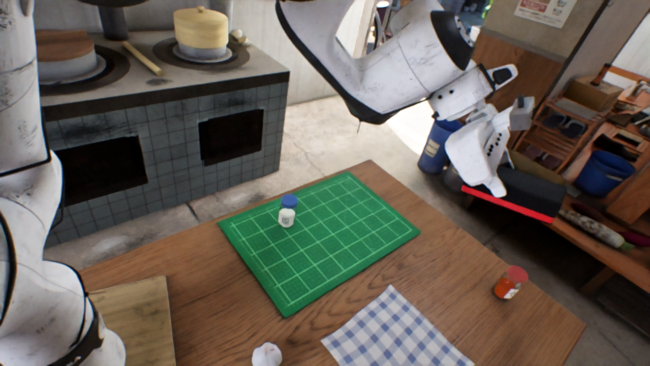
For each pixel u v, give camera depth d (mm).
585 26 1720
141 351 582
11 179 321
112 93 1308
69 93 1260
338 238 861
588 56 2499
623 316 1667
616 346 1570
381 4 4215
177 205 1808
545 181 552
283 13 349
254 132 1829
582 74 2699
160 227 1679
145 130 1454
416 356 663
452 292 794
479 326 737
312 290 734
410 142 2712
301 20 336
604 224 1840
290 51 2549
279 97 1813
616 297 1755
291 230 857
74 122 1264
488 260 891
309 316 692
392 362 647
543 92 1951
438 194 2245
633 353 1556
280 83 1763
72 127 1270
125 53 1599
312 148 2426
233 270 747
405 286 786
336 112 2906
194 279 715
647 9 2778
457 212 2133
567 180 1937
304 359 626
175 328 632
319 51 382
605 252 1665
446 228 960
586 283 1748
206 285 709
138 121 1412
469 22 6701
